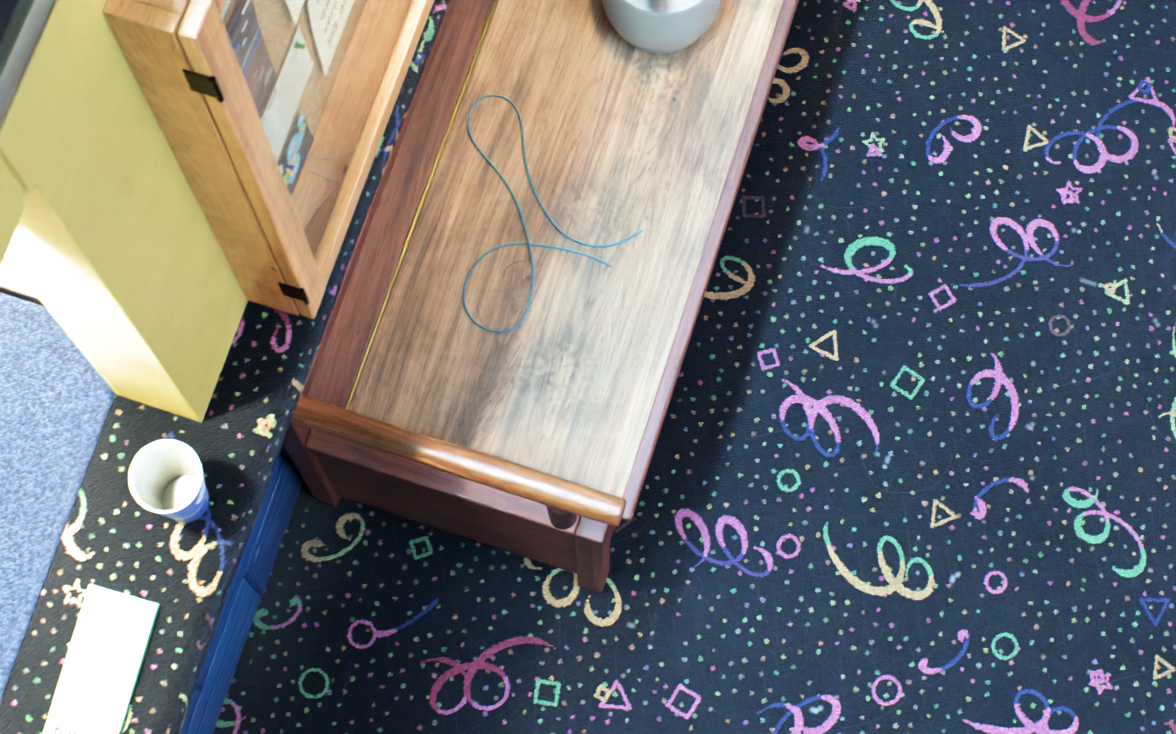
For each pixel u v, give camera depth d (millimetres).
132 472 2607
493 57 3525
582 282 3417
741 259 3904
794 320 3871
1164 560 3742
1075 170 3945
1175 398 3823
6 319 2798
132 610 2679
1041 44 4016
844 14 4036
